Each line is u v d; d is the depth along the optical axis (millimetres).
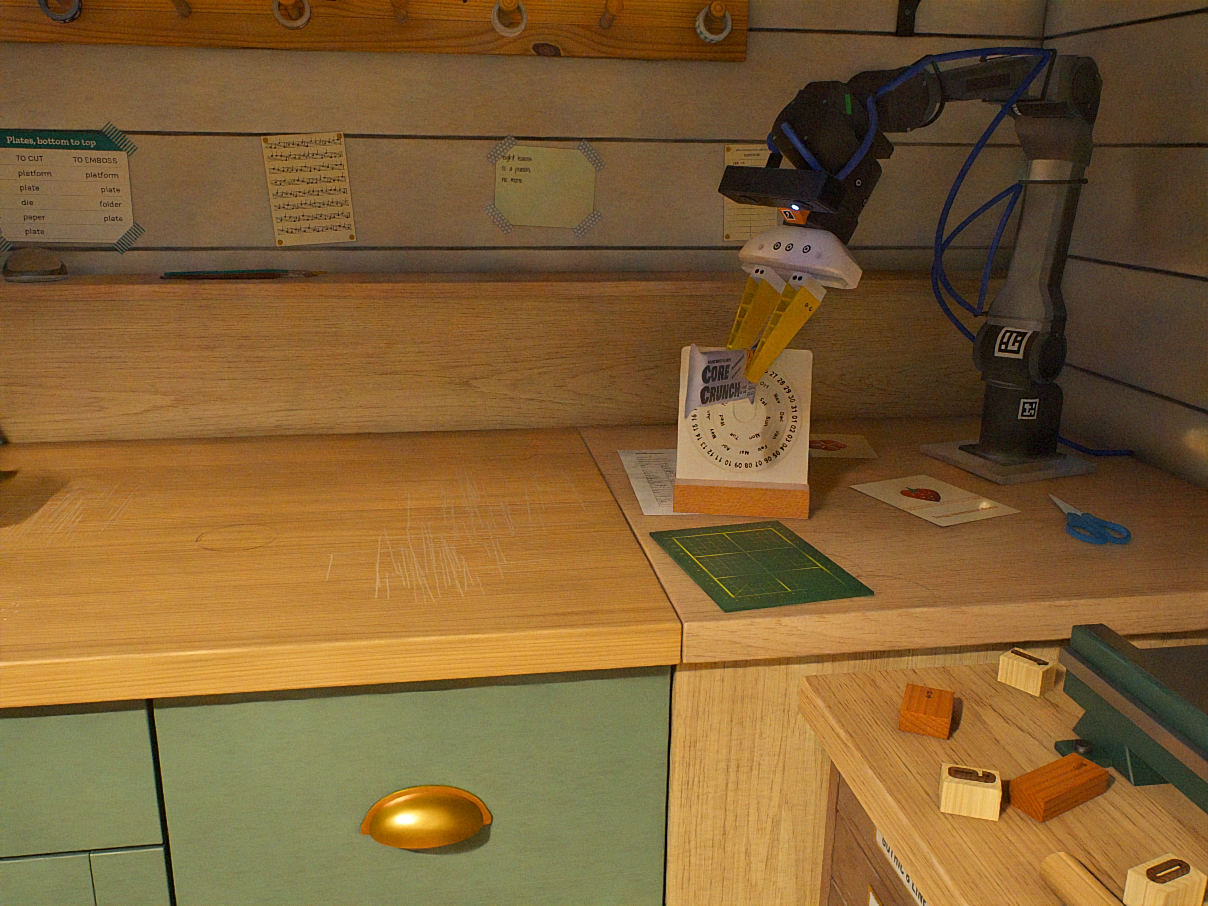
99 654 751
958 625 854
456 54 1319
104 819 809
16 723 777
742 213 1439
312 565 915
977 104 1450
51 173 1289
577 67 1354
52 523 1008
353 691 813
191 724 799
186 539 971
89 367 1264
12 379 1254
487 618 816
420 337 1317
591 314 1344
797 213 936
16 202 1292
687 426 1066
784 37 1385
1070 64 1075
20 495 1086
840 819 829
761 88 1398
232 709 801
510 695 835
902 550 968
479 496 1102
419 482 1146
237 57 1288
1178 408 1201
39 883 815
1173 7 1188
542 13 1312
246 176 1327
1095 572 923
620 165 1397
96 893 825
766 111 1407
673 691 859
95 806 805
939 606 849
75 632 784
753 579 888
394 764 835
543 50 1325
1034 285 1174
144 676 756
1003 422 1208
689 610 835
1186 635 918
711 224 1438
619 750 865
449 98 1340
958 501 1104
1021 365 1183
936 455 1256
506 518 1038
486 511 1057
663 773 877
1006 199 1495
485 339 1331
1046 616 865
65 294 1230
